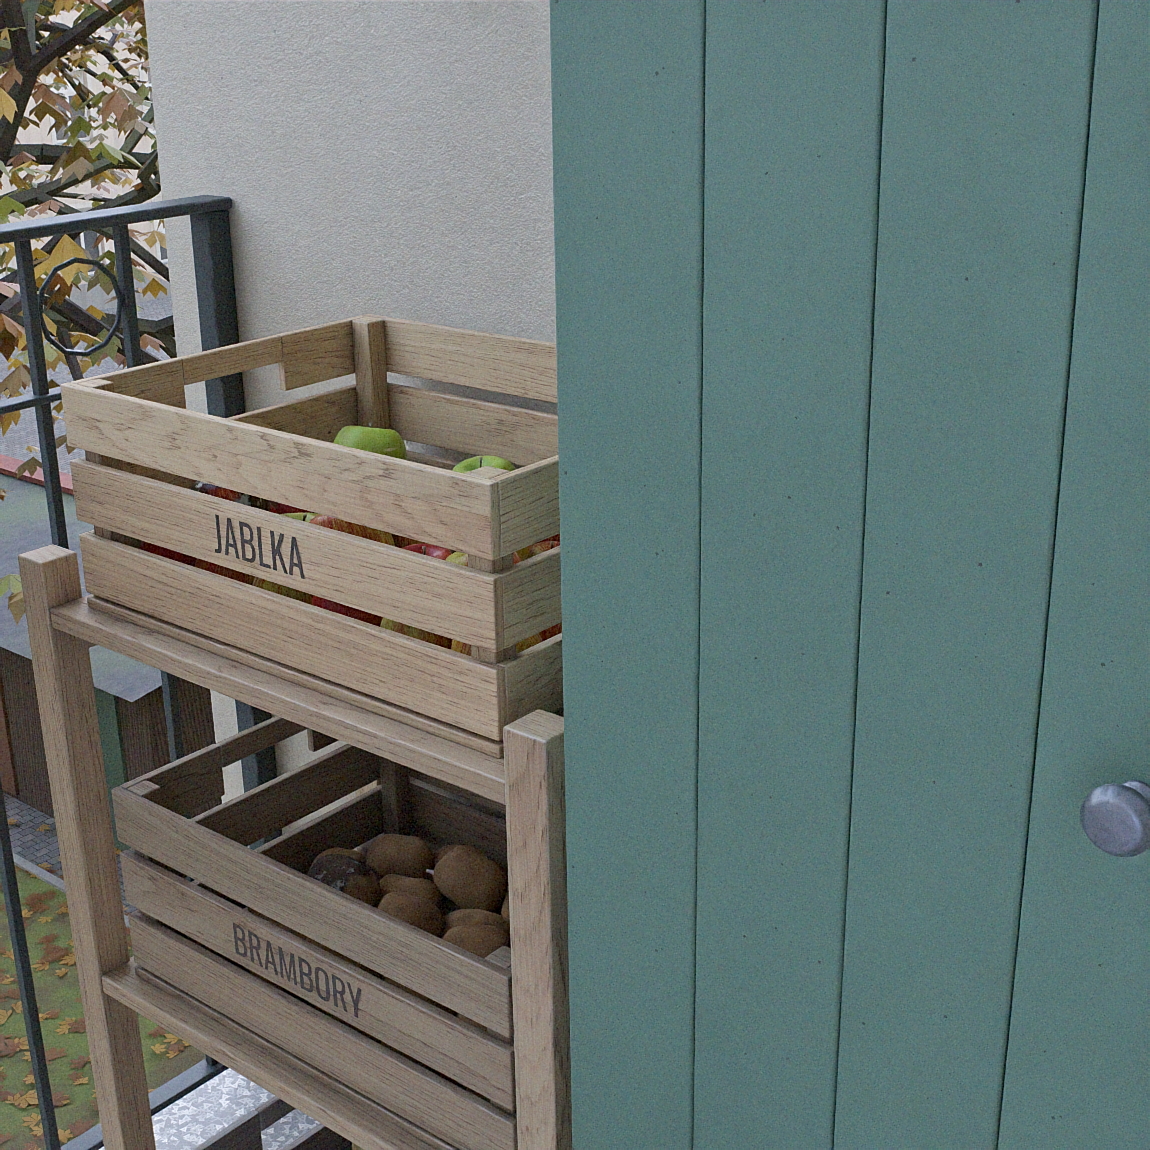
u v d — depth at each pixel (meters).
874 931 0.858
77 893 1.456
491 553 1.029
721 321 0.814
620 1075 1.020
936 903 0.828
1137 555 0.707
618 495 0.889
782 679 0.852
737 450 0.830
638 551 0.891
